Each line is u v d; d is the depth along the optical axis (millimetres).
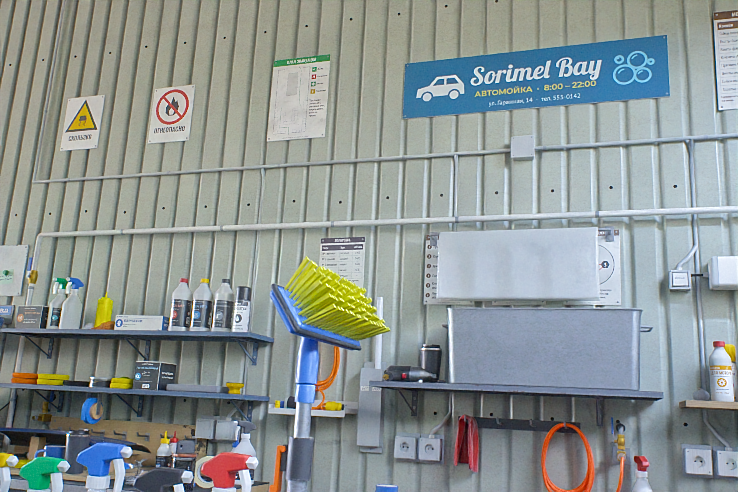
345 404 2903
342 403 2908
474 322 2498
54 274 3542
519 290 2688
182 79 3573
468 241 2799
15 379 3196
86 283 3480
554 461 2602
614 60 2877
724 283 2473
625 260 2691
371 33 3282
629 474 2514
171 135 3508
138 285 3367
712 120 2707
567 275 2650
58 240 3585
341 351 2974
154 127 3553
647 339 2599
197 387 2925
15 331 3229
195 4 3662
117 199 3541
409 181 3047
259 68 3438
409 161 3069
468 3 3158
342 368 2959
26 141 3814
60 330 3150
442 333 2847
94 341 3374
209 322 3046
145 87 3638
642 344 2600
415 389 2817
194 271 3286
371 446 2815
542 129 2913
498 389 2411
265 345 3083
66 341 3424
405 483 2755
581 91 2891
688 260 2602
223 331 2889
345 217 3104
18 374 3198
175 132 3504
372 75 3228
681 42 2825
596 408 2593
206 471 1065
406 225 3004
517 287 2692
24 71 3943
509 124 2976
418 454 2761
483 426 2704
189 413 3123
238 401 3065
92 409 3010
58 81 3841
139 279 3373
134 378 3009
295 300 984
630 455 2528
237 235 3260
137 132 3586
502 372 2434
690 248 2628
